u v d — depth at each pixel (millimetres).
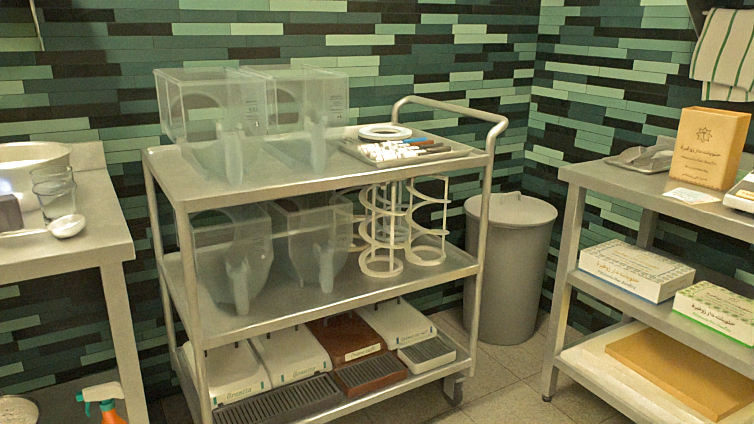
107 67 1485
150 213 1617
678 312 1466
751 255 1656
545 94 2267
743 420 1450
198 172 1352
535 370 2058
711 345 1329
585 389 1956
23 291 1548
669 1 1748
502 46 2174
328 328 1853
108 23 1454
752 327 1302
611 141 2025
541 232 2043
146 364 1810
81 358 1692
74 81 1455
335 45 1807
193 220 1741
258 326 1315
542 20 2216
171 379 1874
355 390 1590
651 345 1731
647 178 1512
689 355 1682
